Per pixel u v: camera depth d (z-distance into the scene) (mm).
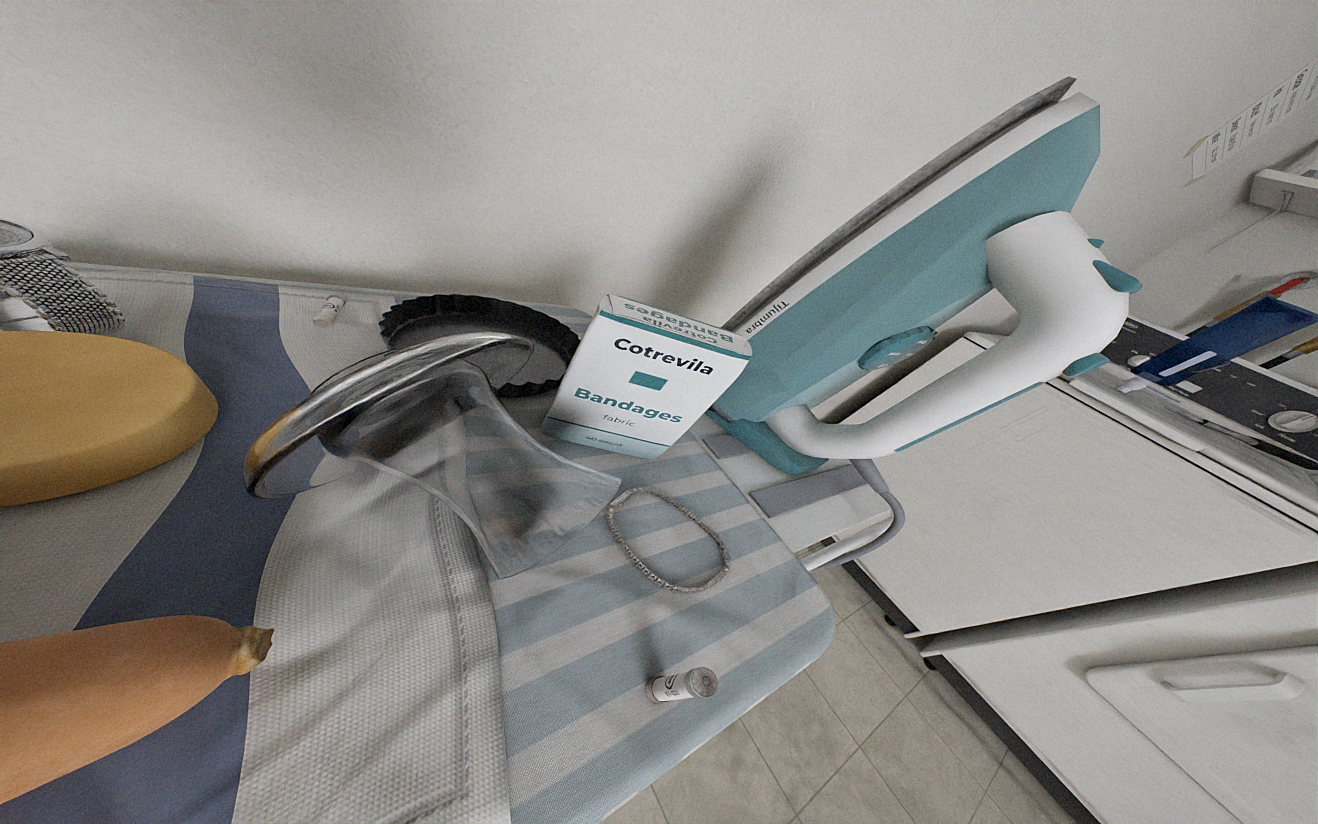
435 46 238
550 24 250
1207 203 994
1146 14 423
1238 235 1093
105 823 85
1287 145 877
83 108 208
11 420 118
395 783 103
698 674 119
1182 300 1180
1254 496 663
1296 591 646
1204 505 701
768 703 895
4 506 120
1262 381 970
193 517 134
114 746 83
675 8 267
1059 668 872
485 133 285
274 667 112
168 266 279
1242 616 681
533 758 116
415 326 257
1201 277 1151
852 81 359
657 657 150
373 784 101
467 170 300
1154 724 752
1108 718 820
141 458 134
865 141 422
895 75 370
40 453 114
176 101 218
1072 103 179
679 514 210
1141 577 767
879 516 1147
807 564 238
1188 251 1164
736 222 448
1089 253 175
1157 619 756
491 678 127
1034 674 907
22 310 171
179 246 272
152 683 86
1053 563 864
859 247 223
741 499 235
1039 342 186
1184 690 695
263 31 209
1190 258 1162
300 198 275
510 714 122
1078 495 824
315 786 98
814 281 239
